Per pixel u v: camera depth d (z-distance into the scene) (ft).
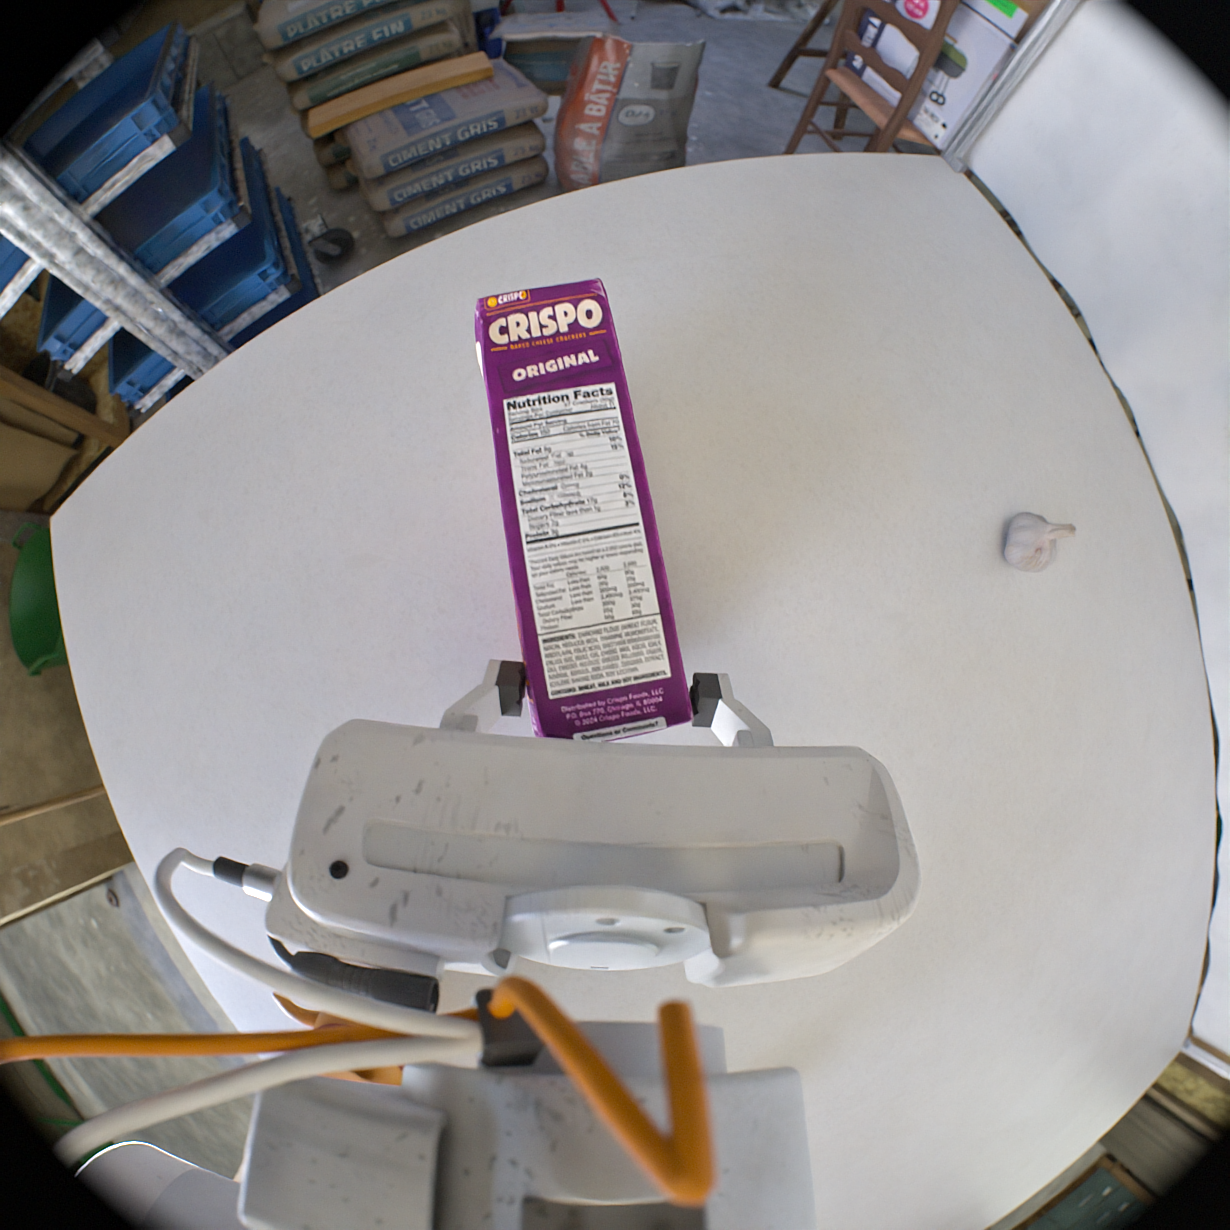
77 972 2.745
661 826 0.453
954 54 1.722
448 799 0.449
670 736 1.161
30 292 1.850
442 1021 0.225
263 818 1.065
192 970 3.023
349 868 0.372
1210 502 1.172
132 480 1.088
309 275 2.527
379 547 1.142
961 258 1.363
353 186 3.713
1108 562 1.314
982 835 1.204
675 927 0.380
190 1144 2.596
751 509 1.213
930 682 1.219
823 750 0.543
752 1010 1.121
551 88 3.852
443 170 3.072
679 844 0.440
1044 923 1.203
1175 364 1.073
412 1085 0.218
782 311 1.268
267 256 1.801
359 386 1.165
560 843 0.436
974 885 1.192
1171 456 1.268
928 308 1.319
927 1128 1.113
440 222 3.736
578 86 2.569
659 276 1.248
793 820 0.465
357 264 3.652
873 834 0.445
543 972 1.093
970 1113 1.128
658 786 0.489
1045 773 1.235
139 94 0.808
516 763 0.494
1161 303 0.988
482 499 1.168
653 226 1.263
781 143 4.123
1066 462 1.325
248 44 3.176
